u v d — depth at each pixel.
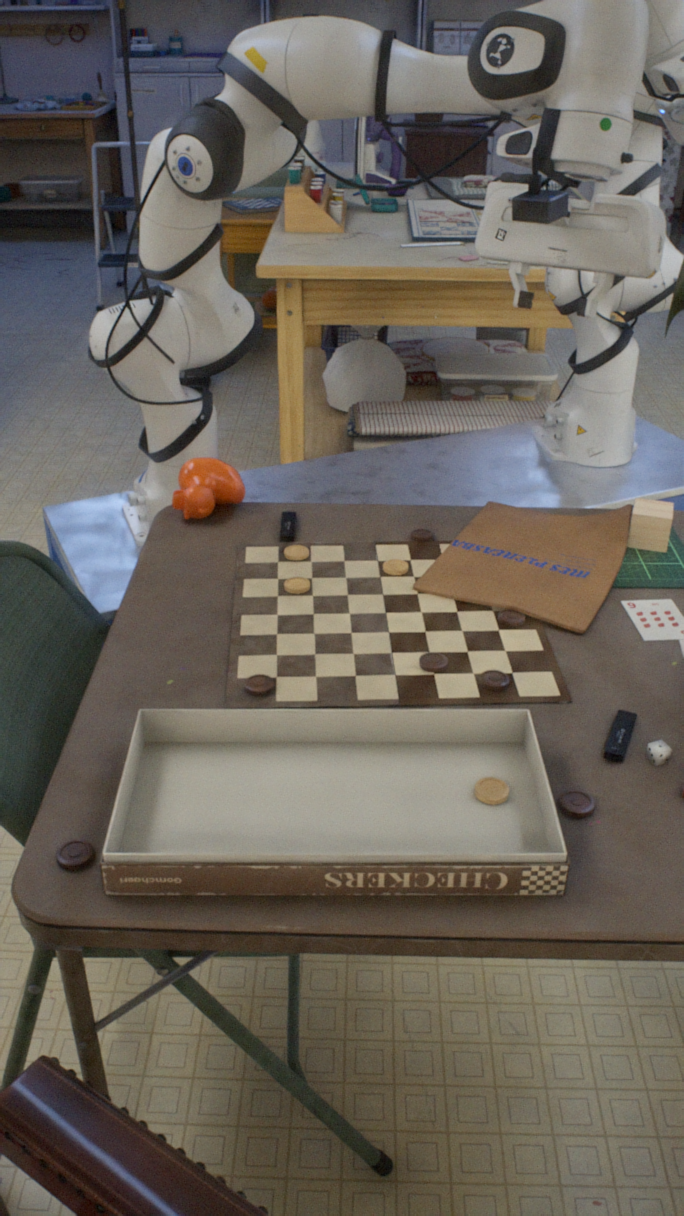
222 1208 0.678
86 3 5.725
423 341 3.473
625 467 1.971
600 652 1.169
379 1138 1.431
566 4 1.020
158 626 1.212
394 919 0.840
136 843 0.905
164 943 0.849
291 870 0.845
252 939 0.843
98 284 4.878
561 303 1.853
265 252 2.470
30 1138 0.721
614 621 1.225
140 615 1.232
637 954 0.839
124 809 0.922
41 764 1.161
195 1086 1.498
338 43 1.144
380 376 2.966
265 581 1.297
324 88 1.163
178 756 1.005
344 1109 1.469
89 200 6.087
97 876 0.878
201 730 1.016
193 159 1.237
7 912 1.775
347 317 2.480
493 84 1.058
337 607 1.245
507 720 1.011
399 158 3.192
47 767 1.173
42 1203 1.349
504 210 1.113
